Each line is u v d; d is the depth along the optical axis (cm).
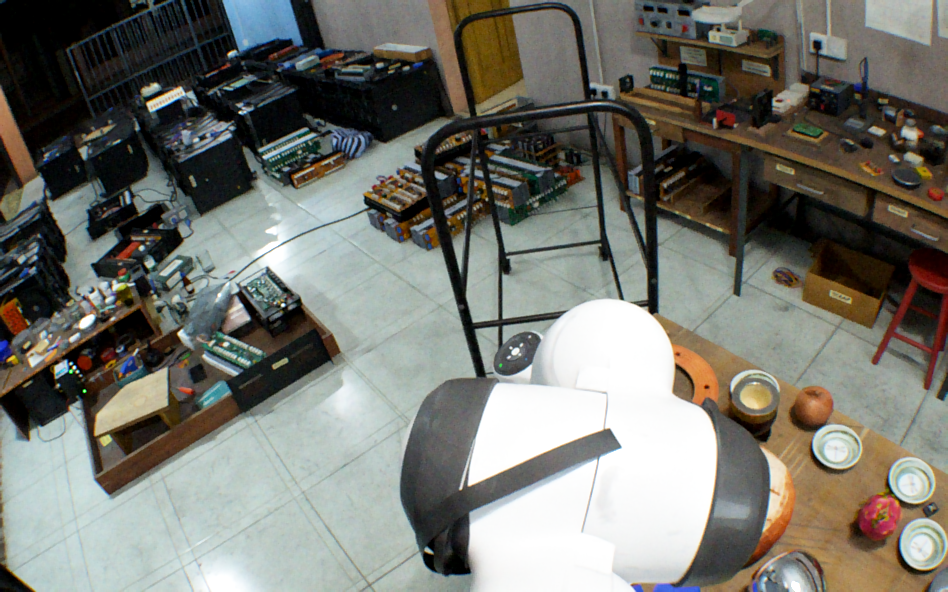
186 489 220.3
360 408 241.0
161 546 197.7
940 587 59.5
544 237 313.5
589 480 28.3
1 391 245.3
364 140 453.0
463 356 253.7
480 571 27.9
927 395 174.8
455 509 28.4
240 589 178.9
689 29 248.6
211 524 204.0
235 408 248.6
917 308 189.5
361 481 210.4
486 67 494.3
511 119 120.6
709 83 259.6
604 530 27.8
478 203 334.6
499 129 386.4
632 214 167.0
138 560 192.9
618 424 30.1
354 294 307.6
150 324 288.3
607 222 312.9
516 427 30.5
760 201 275.8
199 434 241.7
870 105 202.0
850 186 170.6
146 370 280.4
